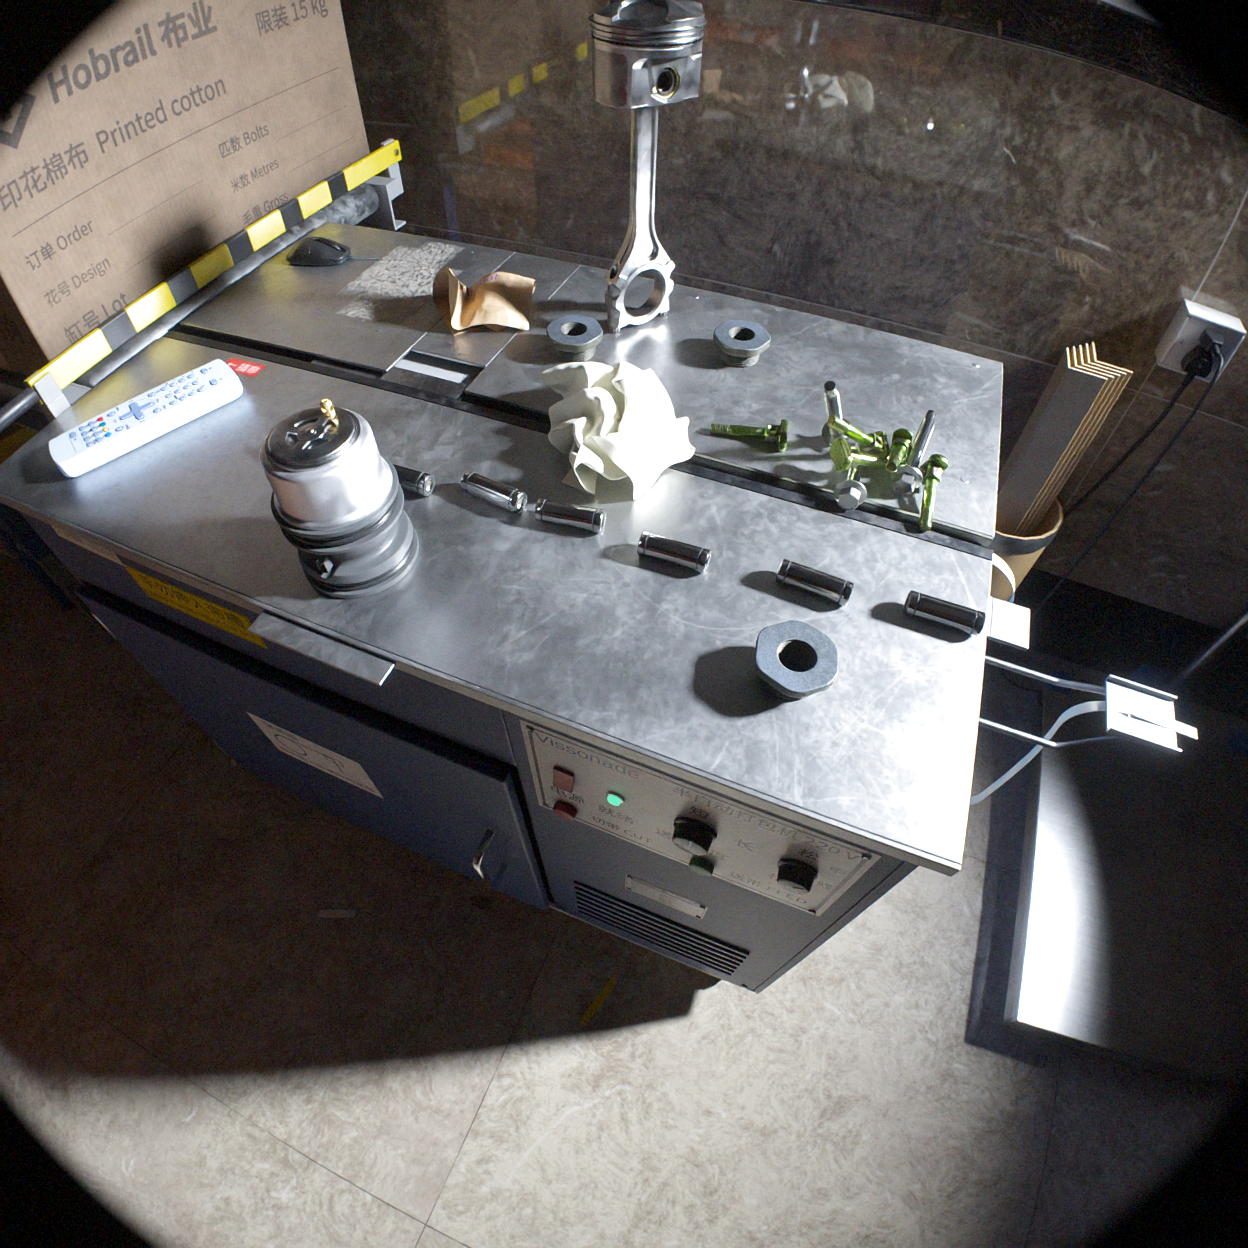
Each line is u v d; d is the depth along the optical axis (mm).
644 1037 971
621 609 505
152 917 1046
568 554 537
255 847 1126
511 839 718
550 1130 894
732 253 1034
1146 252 800
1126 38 624
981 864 1126
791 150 890
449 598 509
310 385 669
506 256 835
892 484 591
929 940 1053
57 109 543
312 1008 979
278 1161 850
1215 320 787
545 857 780
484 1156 871
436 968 1022
